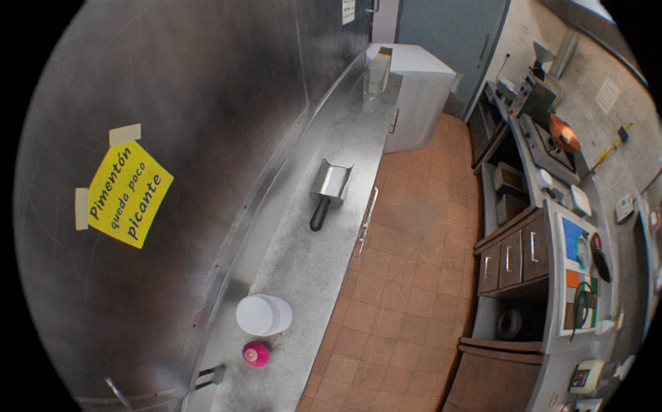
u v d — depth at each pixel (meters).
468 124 2.161
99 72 0.052
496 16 0.943
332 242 0.595
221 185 0.301
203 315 0.303
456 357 1.085
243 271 0.473
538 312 0.970
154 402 0.126
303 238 0.601
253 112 0.319
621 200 0.344
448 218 1.606
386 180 1.781
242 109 0.289
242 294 0.487
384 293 1.349
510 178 1.442
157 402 0.133
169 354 0.202
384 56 0.834
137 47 0.080
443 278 1.379
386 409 0.934
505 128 1.243
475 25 1.157
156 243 0.190
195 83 0.181
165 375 0.179
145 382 0.128
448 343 1.146
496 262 1.054
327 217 0.631
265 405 0.363
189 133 0.205
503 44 1.164
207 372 0.344
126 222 0.140
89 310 0.073
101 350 0.070
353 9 0.550
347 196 0.665
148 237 0.176
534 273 0.672
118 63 0.069
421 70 1.171
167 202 0.200
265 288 0.530
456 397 0.759
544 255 0.636
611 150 0.430
